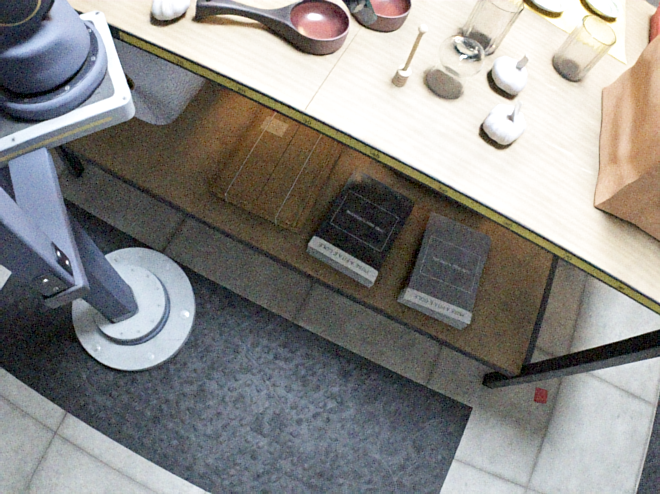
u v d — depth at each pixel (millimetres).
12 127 422
